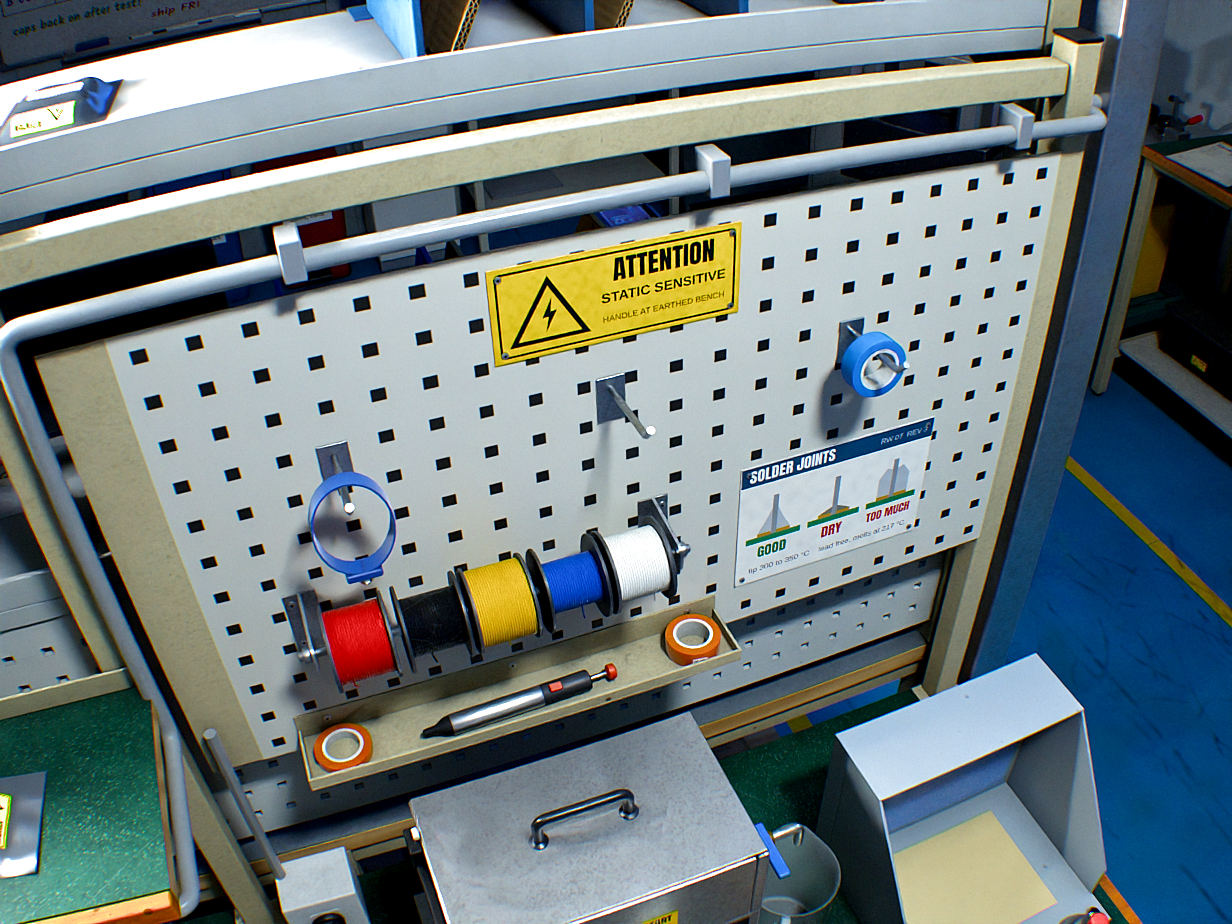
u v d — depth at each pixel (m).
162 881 0.685
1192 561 2.605
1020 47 0.864
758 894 0.878
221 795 1.025
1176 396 3.203
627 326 0.816
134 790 0.747
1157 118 3.024
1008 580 1.259
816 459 0.980
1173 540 2.673
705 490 0.950
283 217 0.672
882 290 0.895
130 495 0.735
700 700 1.226
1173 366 2.997
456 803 0.880
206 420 0.726
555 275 0.766
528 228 4.196
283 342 0.716
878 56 0.820
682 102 0.745
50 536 0.728
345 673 0.800
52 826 0.716
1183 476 2.884
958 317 0.948
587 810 0.839
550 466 0.868
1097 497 2.825
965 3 0.819
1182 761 2.109
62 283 0.883
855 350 0.869
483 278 0.748
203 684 0.861
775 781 1.257
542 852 0.841
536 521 0.896
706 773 0.901
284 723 0.922
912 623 1.305
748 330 0.865
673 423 0.891
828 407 0.950
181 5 3.395
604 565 0.851
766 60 0.787
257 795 1.044
